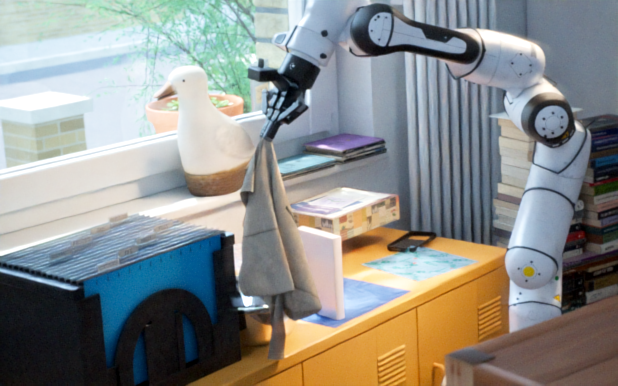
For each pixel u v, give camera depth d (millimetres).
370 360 2874
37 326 2381
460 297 3121
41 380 2411
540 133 2573
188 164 3186
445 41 2490
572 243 3466
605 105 3927
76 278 2316
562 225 2694
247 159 3249
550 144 2607
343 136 3650
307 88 2518
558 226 2689
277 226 2542
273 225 2535
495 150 3870
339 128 3726
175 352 2493
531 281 2663
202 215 3222
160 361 2466
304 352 2693
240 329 2676
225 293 2577
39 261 2417
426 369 3047
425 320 3020
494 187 3898
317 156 3498
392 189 3729
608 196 3512
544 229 2681
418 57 3573
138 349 2436
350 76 3651
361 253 3311
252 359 2639
